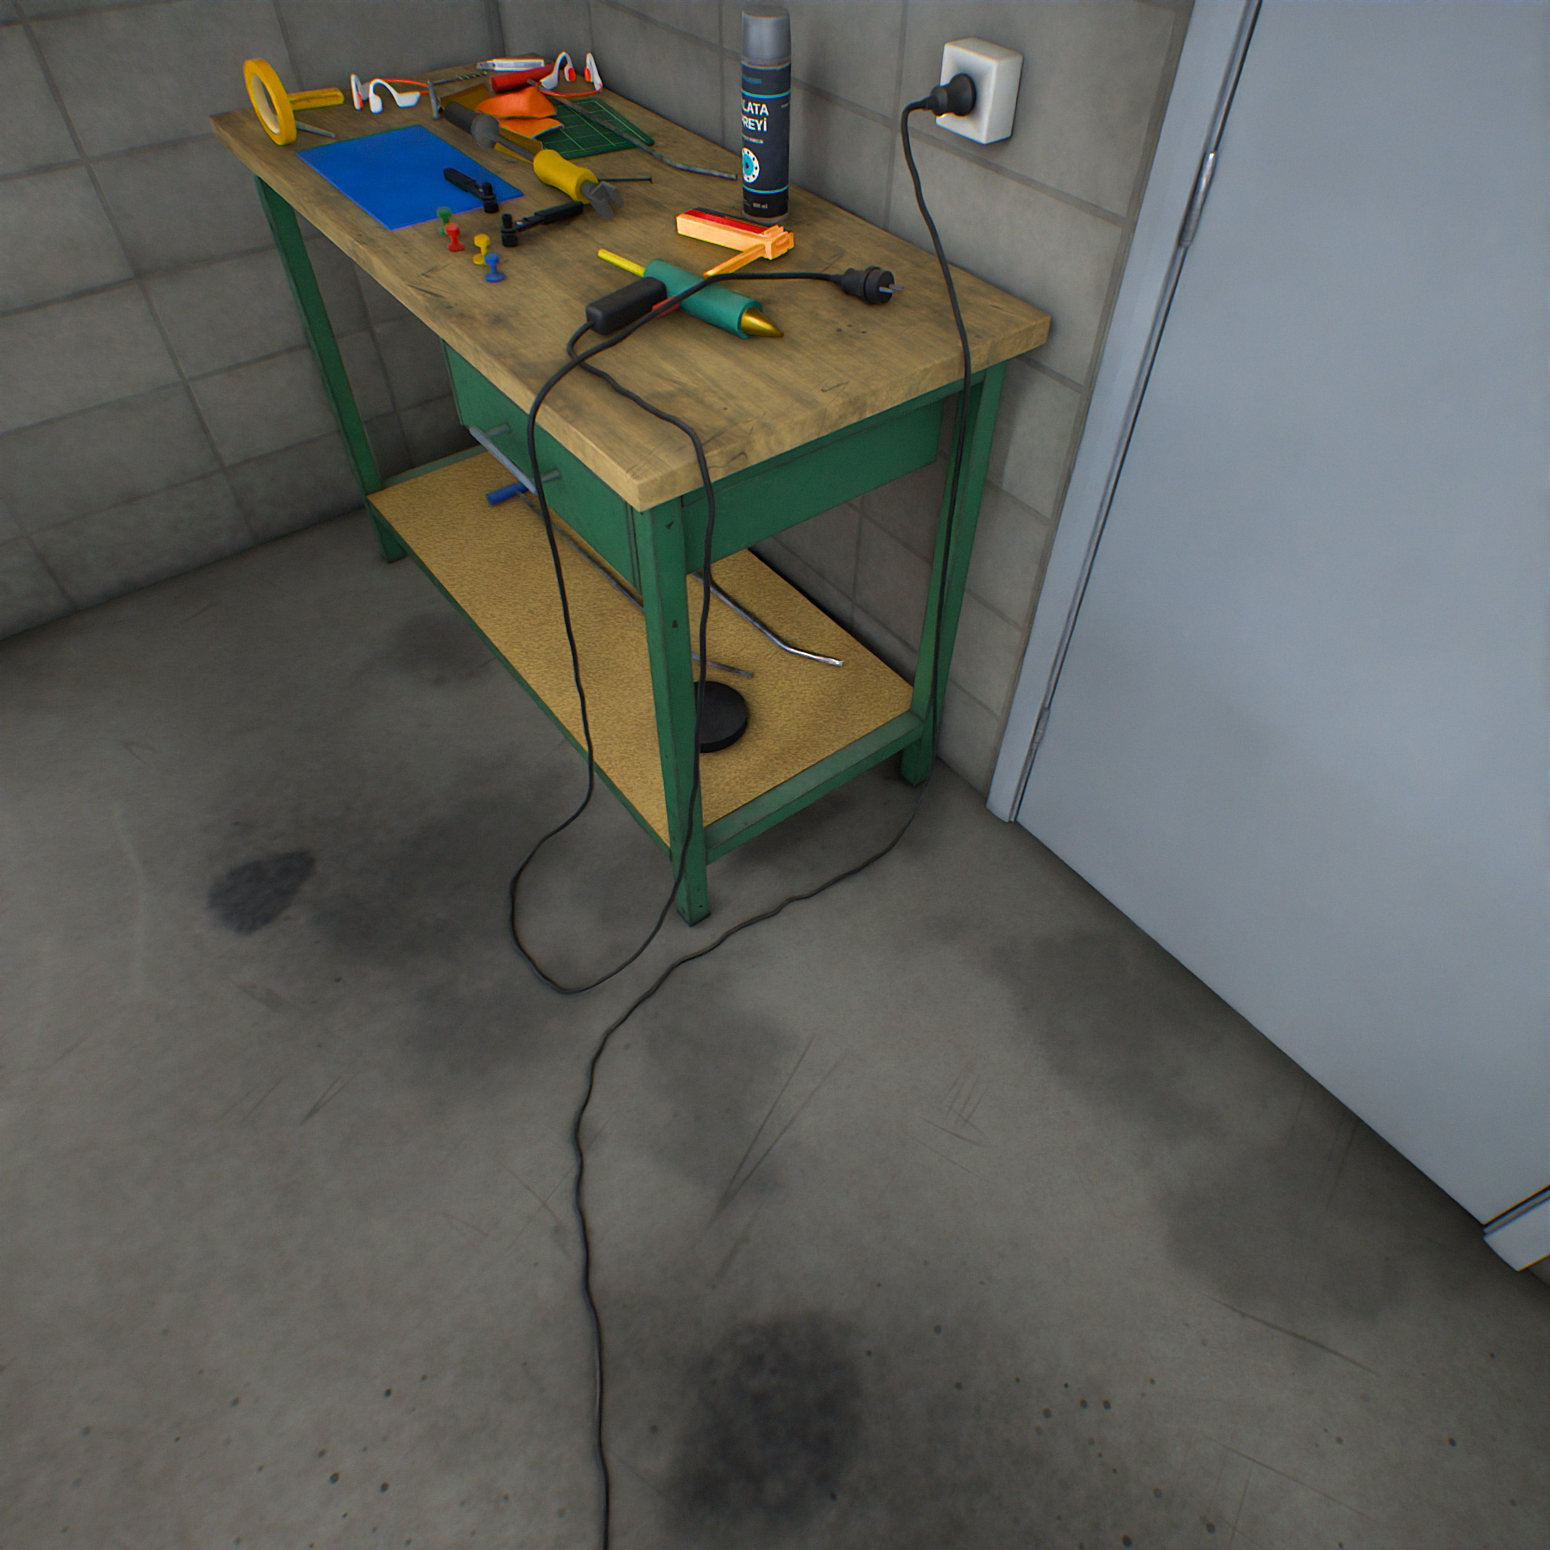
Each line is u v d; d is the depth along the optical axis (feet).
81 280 6.120
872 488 4.511
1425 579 3.519
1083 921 5.697
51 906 5.684
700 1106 4.987
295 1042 5.178
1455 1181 4.659
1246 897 4.892
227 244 6.466
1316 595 3.874
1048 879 5.877
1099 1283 4.490
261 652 7.025
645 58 5.609
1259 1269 4.535
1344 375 3.423
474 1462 4.041
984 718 5.898
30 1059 5.104
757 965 5.494
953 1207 4.692
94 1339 4.305
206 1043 5.169
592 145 5.302
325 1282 4.457
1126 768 5.148
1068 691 5.230
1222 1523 3.941
